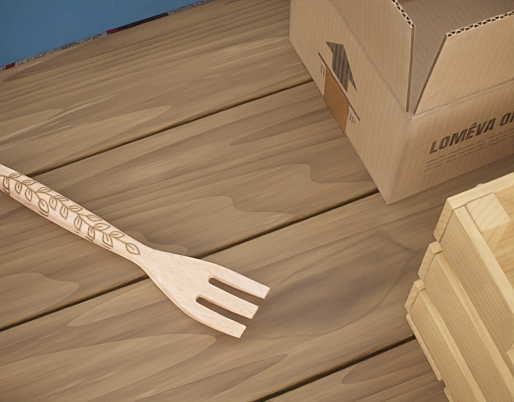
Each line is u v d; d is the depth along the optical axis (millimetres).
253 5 917
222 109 852
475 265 543
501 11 909
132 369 709
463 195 553
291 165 811
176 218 783
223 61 877
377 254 763
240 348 718
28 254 764
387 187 768
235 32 897
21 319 734
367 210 786
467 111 693
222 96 854
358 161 813
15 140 829
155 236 773
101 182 803
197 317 717
